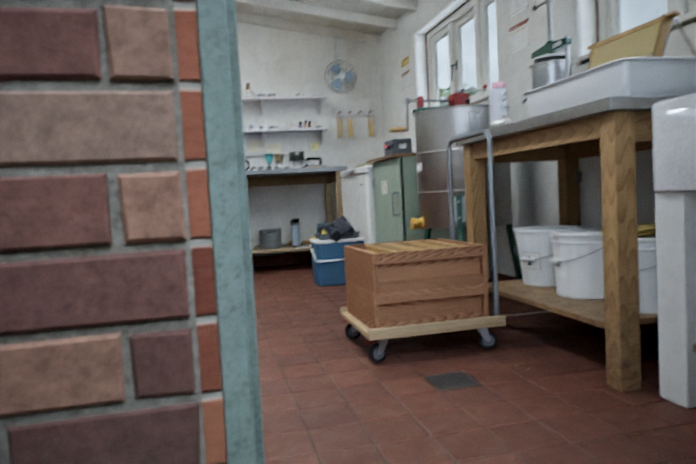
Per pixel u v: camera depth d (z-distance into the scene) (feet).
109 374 1.775
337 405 5.837
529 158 9.006
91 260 1.752
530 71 10.386
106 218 1.751
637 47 6.361
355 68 18.962
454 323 7.258
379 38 18.899
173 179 1.787
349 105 18.977
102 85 1.749
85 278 1.751
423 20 15.195
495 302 7.517
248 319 2.047
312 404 5.906
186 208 1.819
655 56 6.061
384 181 12.802
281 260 18.691
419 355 7.457
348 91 18.948
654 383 5.962
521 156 8.975
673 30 7.204
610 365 5.890
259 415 2.072
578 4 8.998
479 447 4.713
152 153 1.776
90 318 1.757
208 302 1.857
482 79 13.071
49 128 1.708
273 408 5.855
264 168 18.467
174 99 1.796
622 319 5.712
